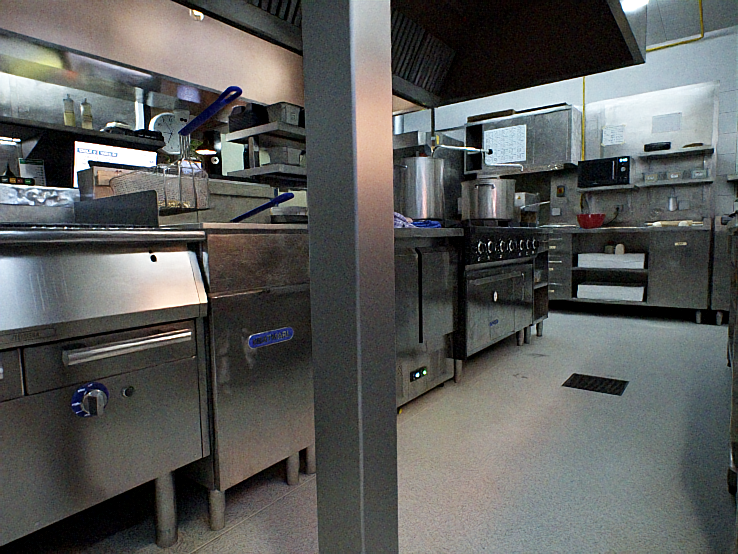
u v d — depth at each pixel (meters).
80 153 3.502
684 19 4.232
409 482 1.590
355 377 0.684
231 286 1.268
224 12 2.209
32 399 0.929
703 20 4.260
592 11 3.156
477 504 1.451
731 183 4.493
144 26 3.033
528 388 2.548
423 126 6.471
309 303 1.517
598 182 4.822
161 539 1.269
